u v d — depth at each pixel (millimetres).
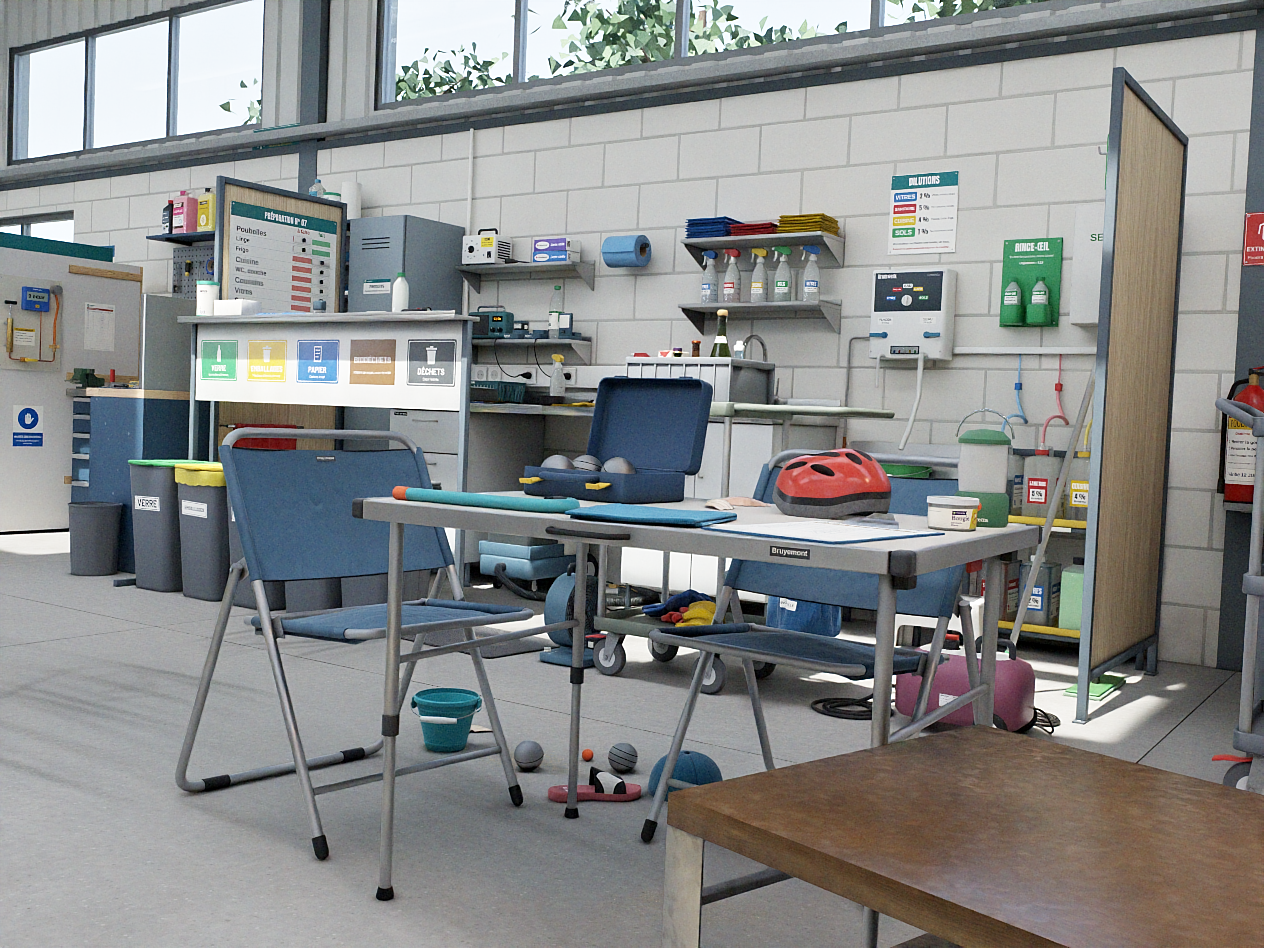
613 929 2076
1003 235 5137
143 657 4098
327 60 7505
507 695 3764
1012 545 2000
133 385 7529
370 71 7318
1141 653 4593
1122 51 4862
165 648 4261
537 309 6537
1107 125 4898
